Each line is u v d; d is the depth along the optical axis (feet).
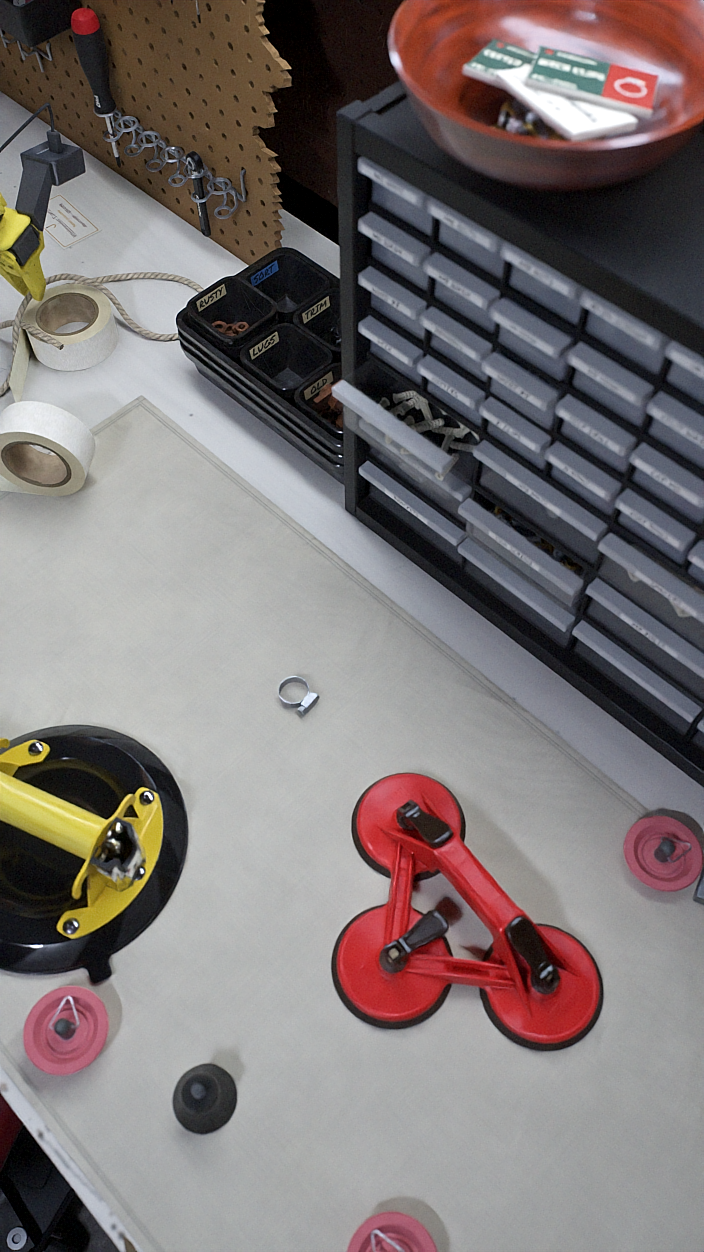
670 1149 2.325
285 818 2.737
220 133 3.467
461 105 2.056
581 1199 2.276
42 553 3.189
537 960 2.412
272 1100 2.385
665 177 2.055
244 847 2.697
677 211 2.001
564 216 1.996
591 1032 2.454
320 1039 2.452
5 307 3.760
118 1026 2.472
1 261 3.244
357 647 3.005
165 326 3.701
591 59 1.997
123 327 3.701
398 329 2.537
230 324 3.450
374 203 2.315
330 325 3.499
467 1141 2.337
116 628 3.046
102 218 4.012
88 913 2.543
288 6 3.434
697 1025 2.460
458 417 2.588
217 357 3.291
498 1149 2.328
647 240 1.958
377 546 3.194
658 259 1.930
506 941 2.410
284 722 2.883
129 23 3.454
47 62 4.007
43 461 3.296
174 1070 2.420
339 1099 2.384
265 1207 2.274
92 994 2.458
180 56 3.362
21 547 3.201
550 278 2.016
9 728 2.881
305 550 3.185
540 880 2.645
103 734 2.820
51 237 3.953
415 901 2.620
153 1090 2.398
